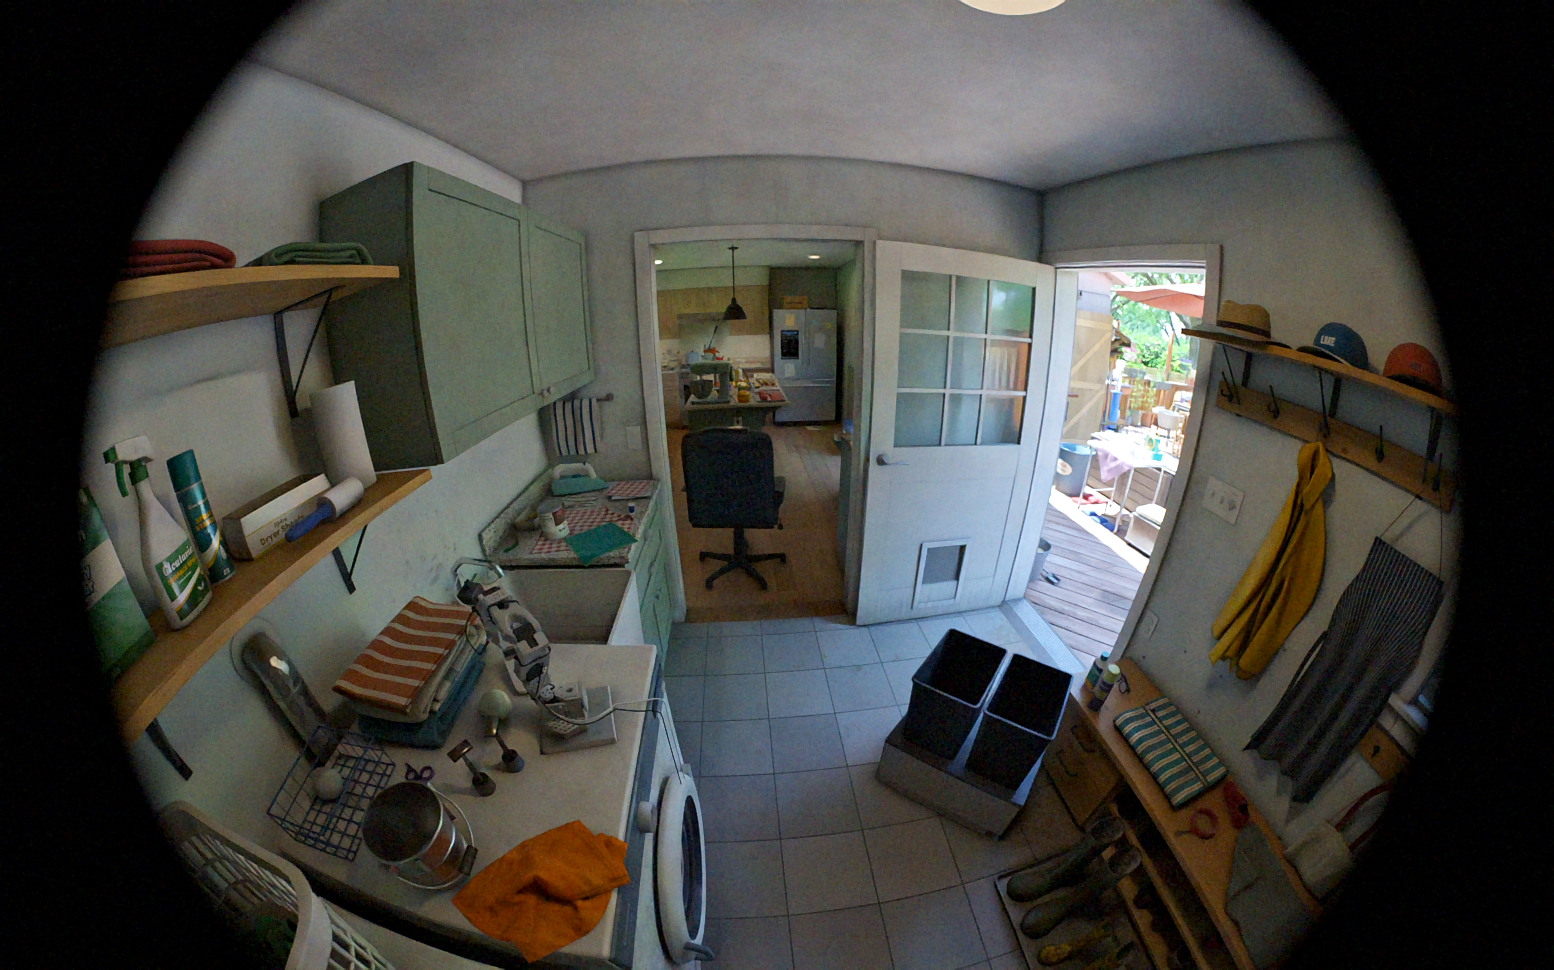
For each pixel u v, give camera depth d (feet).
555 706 2.360
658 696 3.067
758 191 5.676
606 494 6.591
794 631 8.230
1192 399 3.719
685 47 2.527
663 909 2.120
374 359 2.454
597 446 6.815
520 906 1.353
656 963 1.813
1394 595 1.240
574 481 6.726
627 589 4.629
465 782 1.970
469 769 1.866
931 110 3.630
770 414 22.343
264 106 0.958
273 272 1.148
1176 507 4.105
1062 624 7.825
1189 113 2.019
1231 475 3.288
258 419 1.734
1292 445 2.459
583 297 5.881
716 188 5.613
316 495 1.915
